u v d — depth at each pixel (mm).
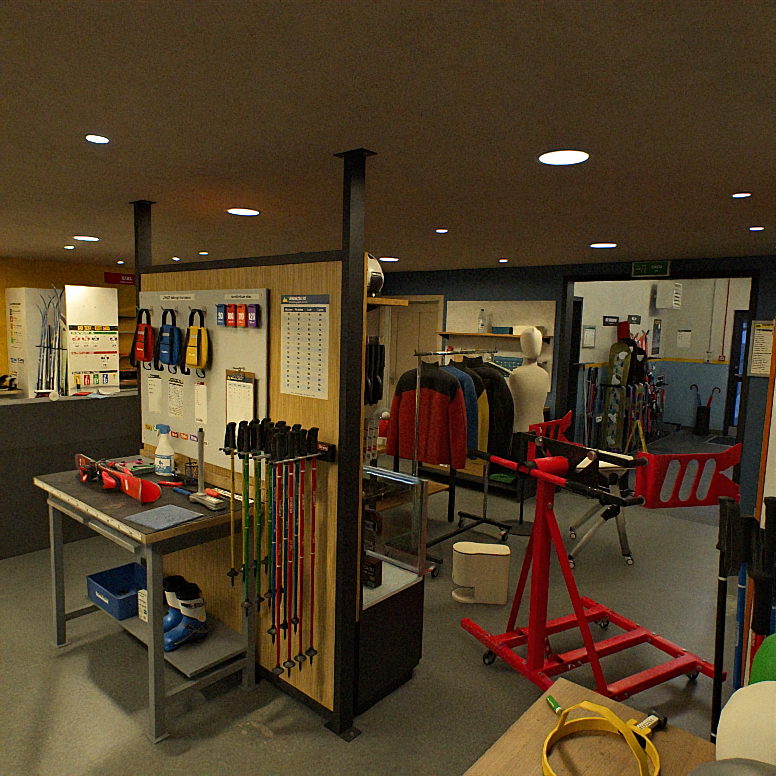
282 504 2487
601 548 4657
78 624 3294
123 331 7797
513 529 4987
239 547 2870
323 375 2374
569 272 5901
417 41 1335
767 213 3132
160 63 1489
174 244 5189
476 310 6615
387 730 2507
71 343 5772
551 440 2776
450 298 6857
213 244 5111
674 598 3821
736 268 4951
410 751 2388
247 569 2381
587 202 2985
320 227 4021
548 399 6141
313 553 2371
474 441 4106
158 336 3061
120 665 2919
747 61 1387
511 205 3112
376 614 2591
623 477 6006
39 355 6539
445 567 4208
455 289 6804
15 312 6658
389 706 2664
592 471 2566
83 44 1396
